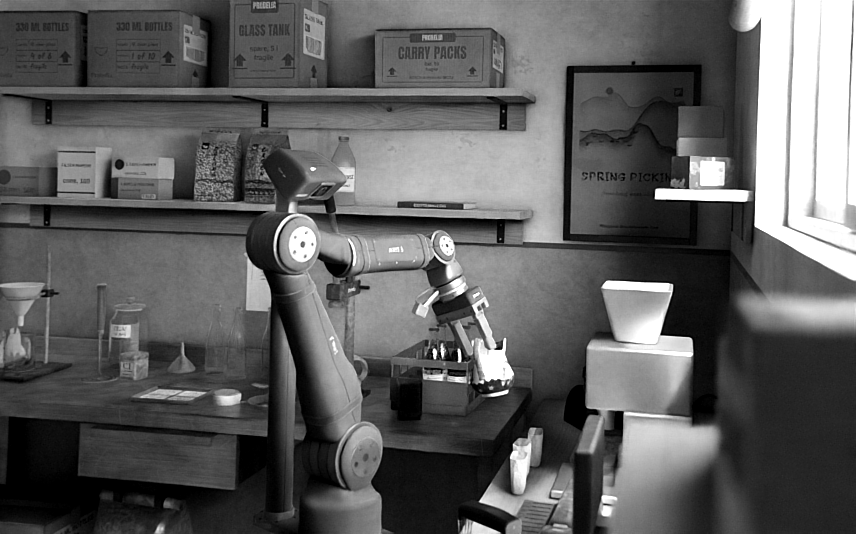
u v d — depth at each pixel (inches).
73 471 127.10
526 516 65.85
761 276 65.88
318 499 63.97
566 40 110.95
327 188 70.04
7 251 129.45
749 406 11.62
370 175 116.94
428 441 90.54
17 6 128.88
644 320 75.70
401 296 116.00
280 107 119.14
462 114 113.40
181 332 123.28
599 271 110.10
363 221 116.53
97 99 123.91
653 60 108.53
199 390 105.75
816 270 39.71
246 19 111.27
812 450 11.41
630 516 18.13
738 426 12.49
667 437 23.80
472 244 113.78
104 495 114.05
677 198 74.58
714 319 106.99
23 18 118.29
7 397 103.00
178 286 123.36
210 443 94.88
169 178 118.69
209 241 122.27
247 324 121.02
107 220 125.13
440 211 104.99
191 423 96.61
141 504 112.27
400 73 106.59
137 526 109.84
